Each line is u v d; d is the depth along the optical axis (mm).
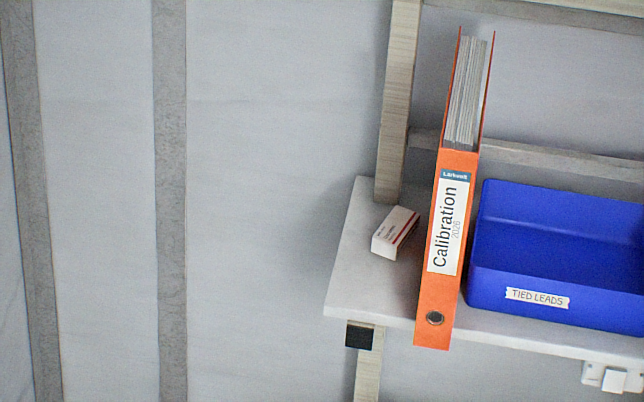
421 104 2065
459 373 2369
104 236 2336
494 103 2040
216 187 2230
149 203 2275
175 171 2222
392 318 1886
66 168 2264
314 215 2226
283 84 2090
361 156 2141
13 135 2201
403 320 1885
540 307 1880
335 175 2171
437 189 1686
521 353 2317
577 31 1946
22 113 2209
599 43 1951
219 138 2171
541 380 2344
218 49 2074
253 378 2469
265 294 2345
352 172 2162
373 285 1933
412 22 1889
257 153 2174
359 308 1895
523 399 2377
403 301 1911
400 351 2365
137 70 2124
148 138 2197
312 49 2044
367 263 1969
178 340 2444
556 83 2001
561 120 2036
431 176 2138
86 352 2509
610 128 2029
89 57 2127
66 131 2219
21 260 2348
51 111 2201
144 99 2154
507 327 1882
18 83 2176
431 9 1968
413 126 2021
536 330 1881
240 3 2021
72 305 2446
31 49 2133
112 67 2130
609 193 2096
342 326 2356
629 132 2027
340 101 2089
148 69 2119
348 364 2405
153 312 2419
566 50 1967
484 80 2021
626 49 1948
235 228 2272
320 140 2137
